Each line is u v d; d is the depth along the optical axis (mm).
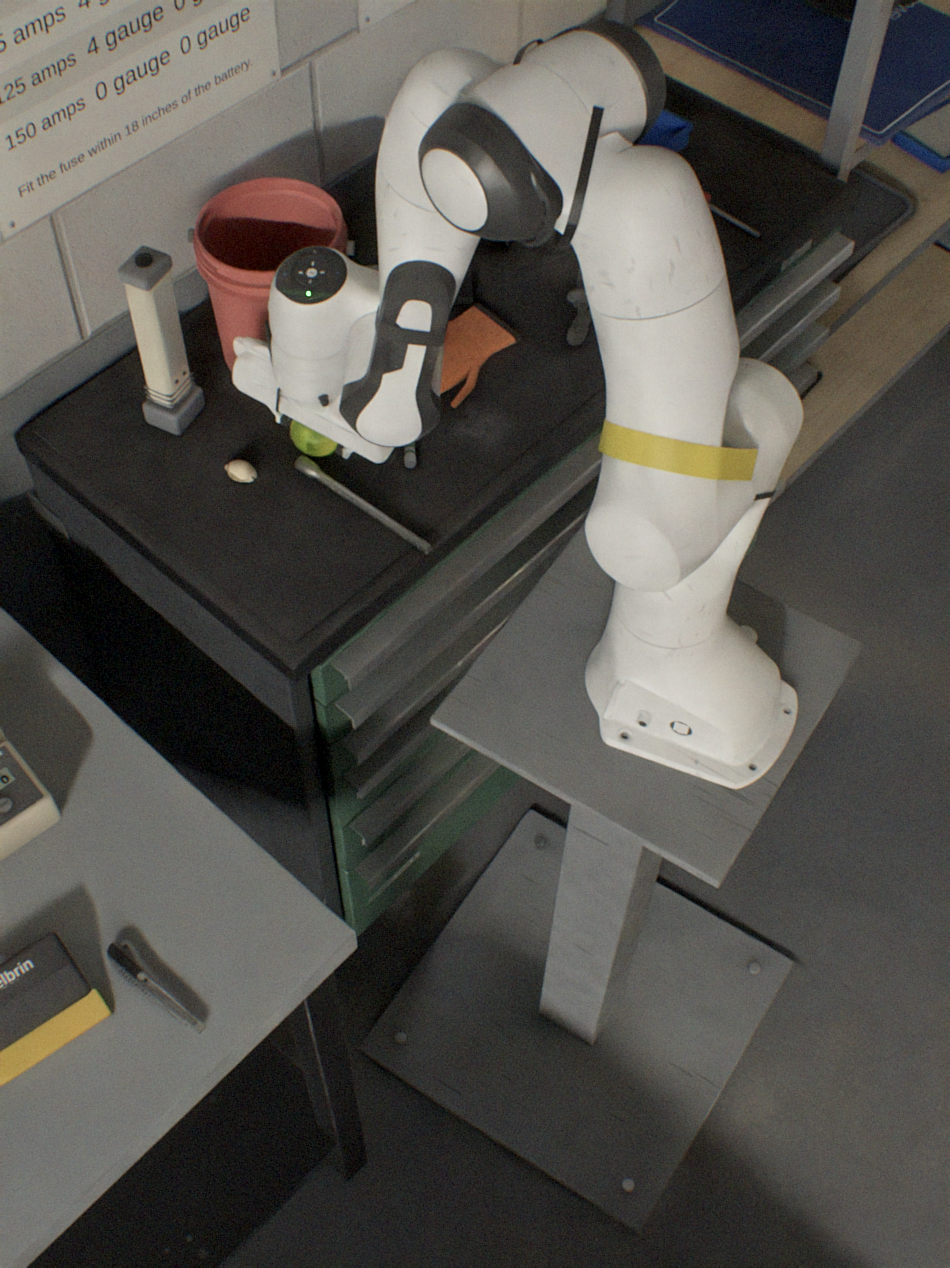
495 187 1032
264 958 1422
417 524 1642
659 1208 2139
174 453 1700
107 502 1661
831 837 2506
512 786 2558
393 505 1657
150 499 1659
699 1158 2183
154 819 1510
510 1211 2135
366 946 2380
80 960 1417
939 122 2771
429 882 2448
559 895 1927
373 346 1328
